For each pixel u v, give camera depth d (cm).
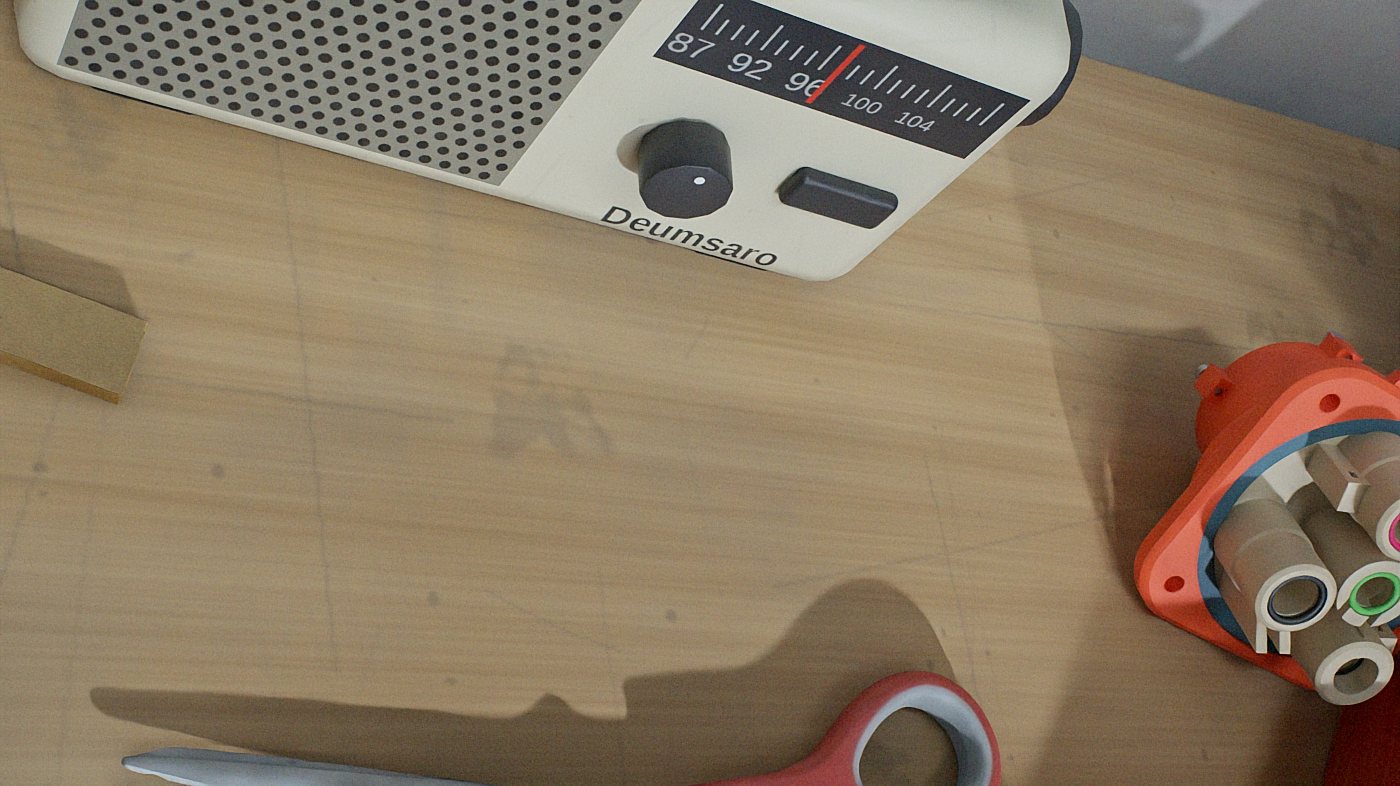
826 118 36.9
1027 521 44.7
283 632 32.7
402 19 33.3
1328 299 57.0
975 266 48.3
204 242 35.7
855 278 45.5
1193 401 50.7
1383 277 59.4
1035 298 49.0
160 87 34.7
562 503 37.4
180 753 30.2
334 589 33.7
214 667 31.7
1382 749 44.6
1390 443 42.3
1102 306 50.5
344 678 33.0
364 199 38.3
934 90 36.2
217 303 35.2
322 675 32.7
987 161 50.8
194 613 32.0
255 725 31.6
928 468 43.7
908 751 39.2
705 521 39.2
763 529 40.0
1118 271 51.6
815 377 43.1
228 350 34.9
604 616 36.6
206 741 31.0
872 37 34.6
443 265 38.6
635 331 40.7
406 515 35.3
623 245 41.7
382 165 39.0
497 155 37.4
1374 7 58.7
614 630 36.6
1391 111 65.0
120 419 33.0
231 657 32.0
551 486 37.4
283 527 33.7
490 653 34.8
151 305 34.4
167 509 32.6
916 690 38.8
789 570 39.8
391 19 33.3
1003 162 51.1
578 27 33.8
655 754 35.8
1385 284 59.3
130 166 35.6
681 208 37.3
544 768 34.3
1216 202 56.1
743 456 40.7
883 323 45.3
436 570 35.0
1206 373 47.8
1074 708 42.5
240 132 37.4
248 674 32.0
